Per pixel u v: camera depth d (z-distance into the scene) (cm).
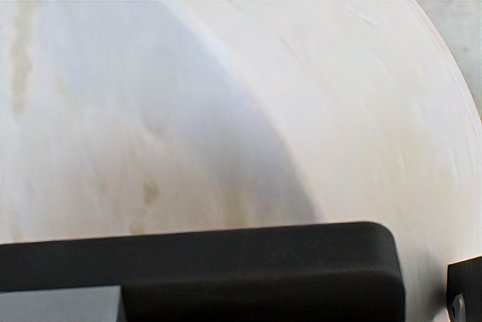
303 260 9.1
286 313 9.2
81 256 9.4
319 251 9.2
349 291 9.1
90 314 8.7
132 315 9.2
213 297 9.1
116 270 9.2
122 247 9.4
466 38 21.4
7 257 9.4
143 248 9.4
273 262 9.1
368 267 9.0
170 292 9.1
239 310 9.2
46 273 9.2
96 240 9.6
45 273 9.2
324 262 9.1
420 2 21.7
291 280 9.0
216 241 9.4
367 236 9.3
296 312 9.2
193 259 9.2
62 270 9.2
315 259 9.1
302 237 9.4
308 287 9.0
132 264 9.2
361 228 9.4
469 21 21.3
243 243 9.4
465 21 21.3
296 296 9.1
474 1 21.1
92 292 9.0
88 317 8.7
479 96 21.7
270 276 9.0
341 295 9.1
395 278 9.0
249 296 9.1
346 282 9.0
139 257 9.3
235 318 9.2
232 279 9.0
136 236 9.6
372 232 9.4
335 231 9.4
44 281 9.1
